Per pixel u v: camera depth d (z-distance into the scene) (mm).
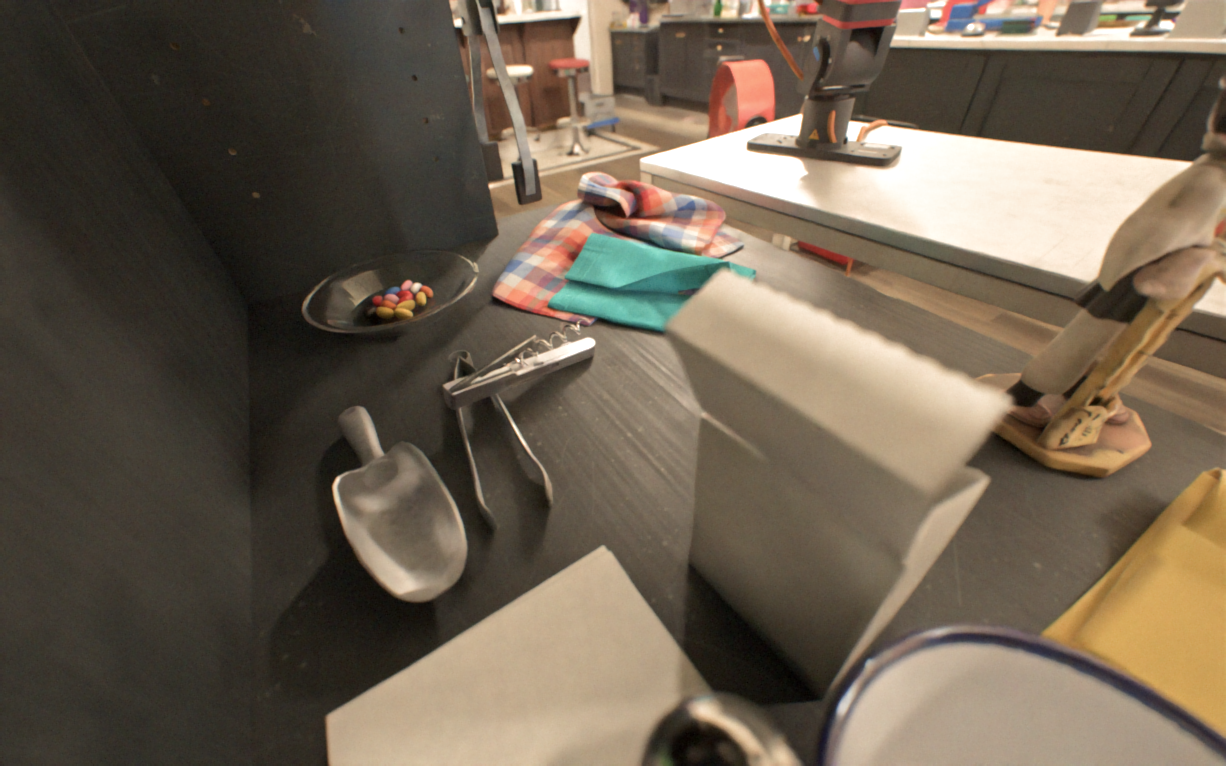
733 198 586
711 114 3533
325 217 456
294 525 256
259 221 430
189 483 216
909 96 2166
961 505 143
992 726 145
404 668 198
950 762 155
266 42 375
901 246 451
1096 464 251
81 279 205
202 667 171
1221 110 184
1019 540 228
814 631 169
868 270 2347
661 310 401
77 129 267
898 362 99
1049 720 138
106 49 336
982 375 323
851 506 122
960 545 228
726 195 589
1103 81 1652
